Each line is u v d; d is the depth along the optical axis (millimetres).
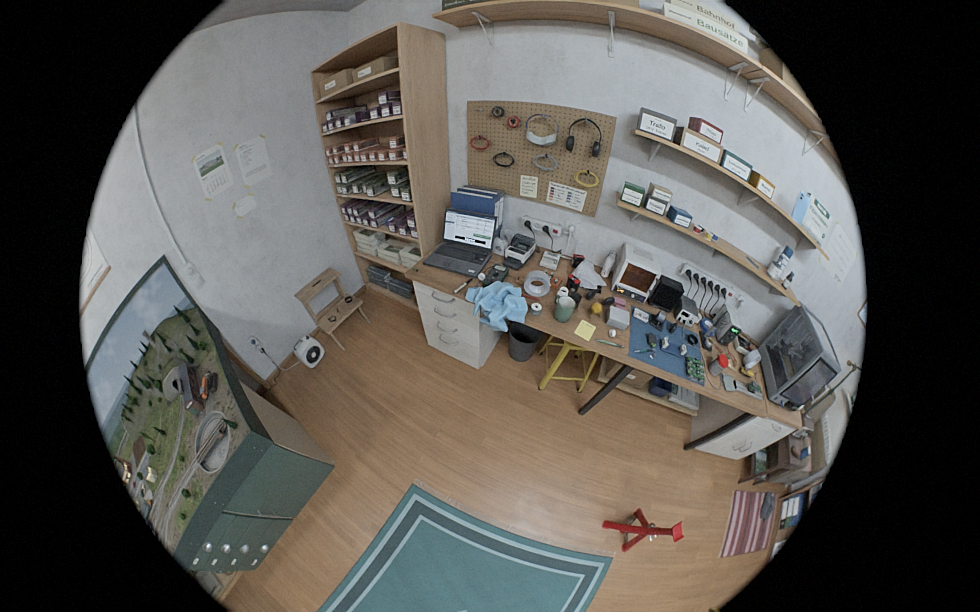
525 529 904
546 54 663
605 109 740
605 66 584
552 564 717
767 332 751
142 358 392
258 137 813
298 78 786
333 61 768
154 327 503
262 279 1256
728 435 760
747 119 316
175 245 573
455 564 751
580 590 547
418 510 985
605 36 466
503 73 823
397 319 2014
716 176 611
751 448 664
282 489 686
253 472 537
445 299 1263
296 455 774
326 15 549
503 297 1069
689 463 983
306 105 970
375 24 728
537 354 1762
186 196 550
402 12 640
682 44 278
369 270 2132
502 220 1432
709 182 654
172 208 487
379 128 1344
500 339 1868
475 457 1236
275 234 1243
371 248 1837
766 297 684
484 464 1204
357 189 1439
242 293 1129
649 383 1352
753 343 812
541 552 784
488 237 1301
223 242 897
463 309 1239
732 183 568
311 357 1655
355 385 1553
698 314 951
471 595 599
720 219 713
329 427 1304
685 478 914
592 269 1251
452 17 550
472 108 1020
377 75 755
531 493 1062
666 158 729
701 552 429
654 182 840
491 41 698
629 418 1334
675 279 1066
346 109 1110
